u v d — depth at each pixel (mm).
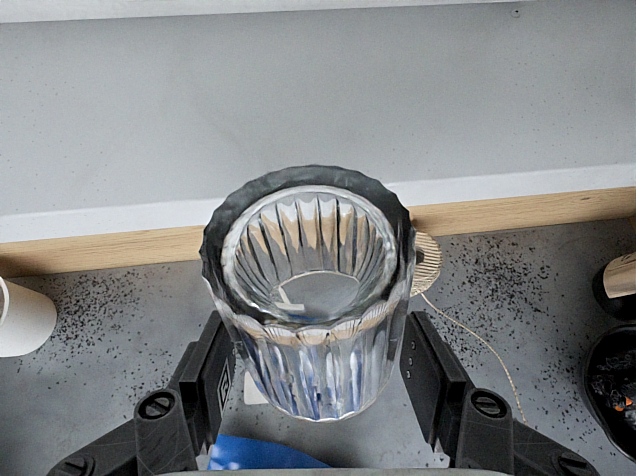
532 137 259
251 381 343
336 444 328
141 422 86
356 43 262
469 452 80
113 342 353
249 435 328
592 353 321
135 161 236
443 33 268
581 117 264
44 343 350
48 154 233
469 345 366
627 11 283
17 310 304
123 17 253
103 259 352
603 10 281
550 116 262
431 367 107
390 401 343
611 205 379
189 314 366
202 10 255
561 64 270
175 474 68
